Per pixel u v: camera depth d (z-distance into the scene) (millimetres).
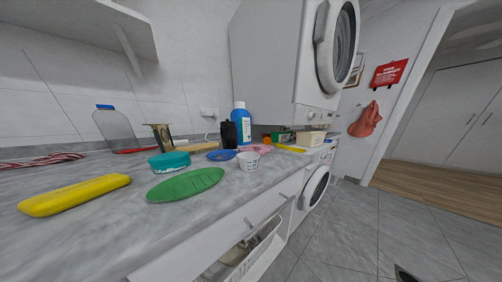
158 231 112
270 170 251
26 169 263
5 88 305
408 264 559
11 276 79
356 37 500
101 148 437
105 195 167
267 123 536
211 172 234
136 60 400
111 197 163
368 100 1057
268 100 494
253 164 232
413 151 1870
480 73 1344
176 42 502
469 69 1386
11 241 103
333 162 1440
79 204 146
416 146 1834
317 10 329
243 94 637
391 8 844
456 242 660
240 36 537
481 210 895
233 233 214
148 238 105
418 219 815
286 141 771
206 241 173
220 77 669
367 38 970
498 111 1318
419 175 1478
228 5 593
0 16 269
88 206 145
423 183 1287
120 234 109
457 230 732
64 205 134
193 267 170
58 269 83
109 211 137
